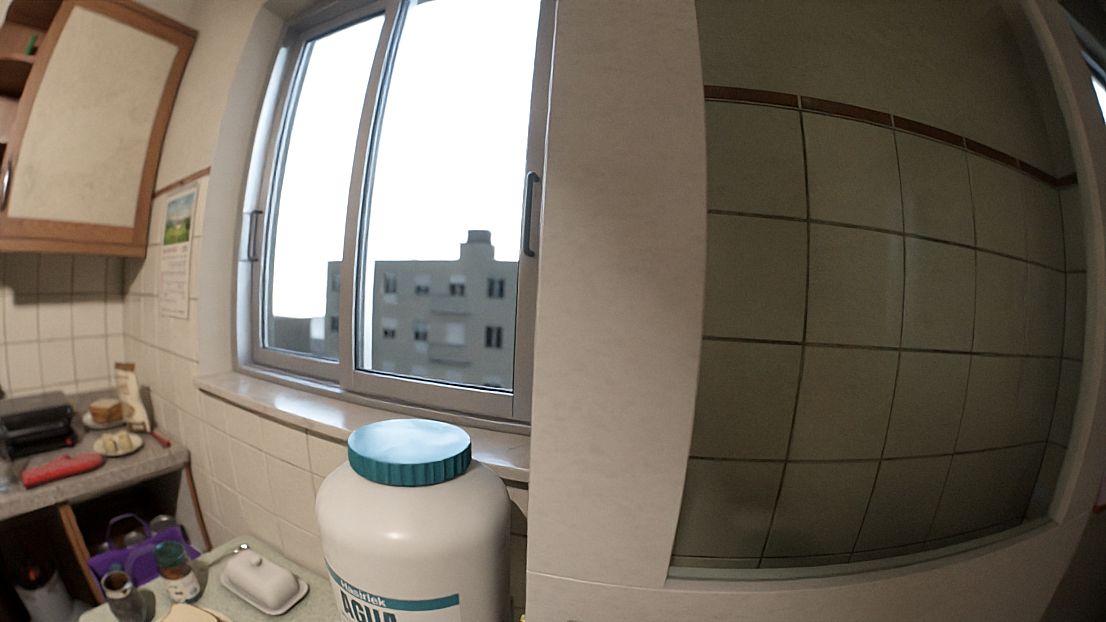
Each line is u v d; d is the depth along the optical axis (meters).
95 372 0.703
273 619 0.439
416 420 0.421
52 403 0.402
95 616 0.192
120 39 0.429
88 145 0.461
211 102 0.659
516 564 0.507
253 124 0.737
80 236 0.499
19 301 0.378
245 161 0.743
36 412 0.331
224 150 0.675
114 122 0.527
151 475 0.585
